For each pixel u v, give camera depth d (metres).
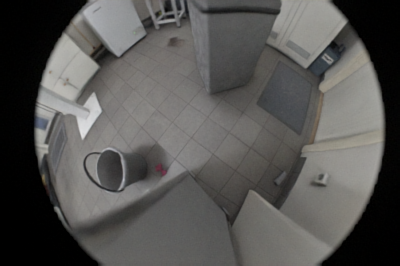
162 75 0.924
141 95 0.875
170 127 0.791
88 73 0.876
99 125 0.814
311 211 0.338
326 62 0.715
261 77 0.897
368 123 0.257
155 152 0.745
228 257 0.205
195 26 0.433
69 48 0.471
